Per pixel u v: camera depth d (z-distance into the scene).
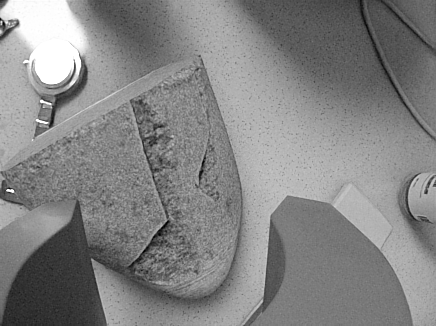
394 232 0.236
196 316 0.200
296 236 0.078
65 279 0.082
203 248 0.152
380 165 0.234
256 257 0.210
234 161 0.169
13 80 0.178
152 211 0.139
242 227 0.208
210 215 0.152
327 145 0.224
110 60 0.192
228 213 0.161
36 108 0.181
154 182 0.137
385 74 0.237
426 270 0.244
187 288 0.157
